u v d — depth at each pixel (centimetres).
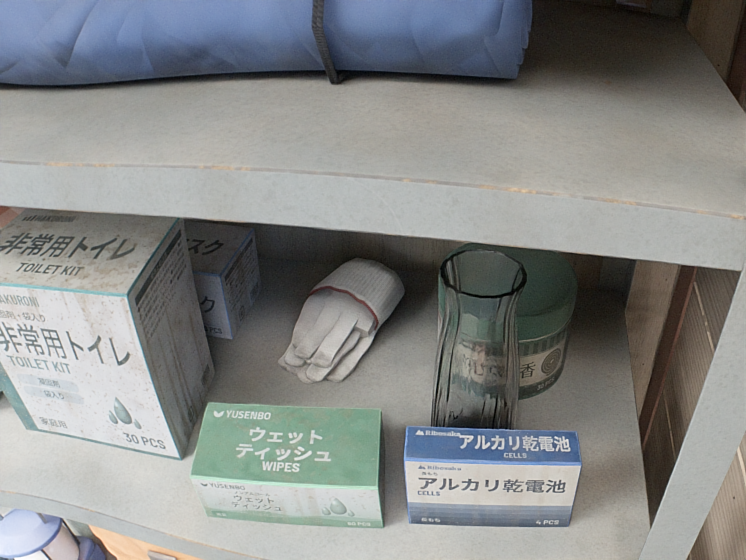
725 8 70.1
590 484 63.2
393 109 36.8
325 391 67.0
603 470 64.8
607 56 51.0
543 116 38.6
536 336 66.2
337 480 51.4
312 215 31.1
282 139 32.2
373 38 35.2
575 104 41.0
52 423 51.5
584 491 62.4
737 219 32.3
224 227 72.3
